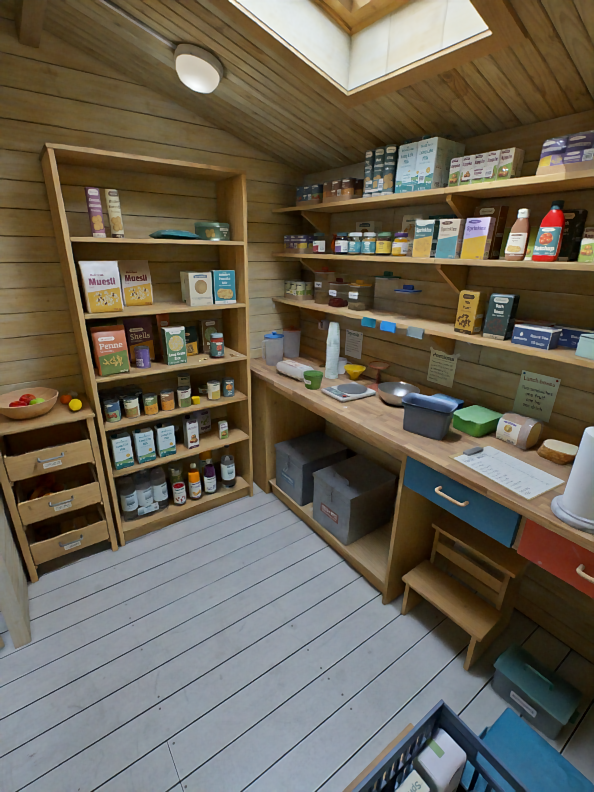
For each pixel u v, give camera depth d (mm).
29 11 1358
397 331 2122
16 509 1811
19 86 1616
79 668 1575
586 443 1049
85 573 2031
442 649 1675
